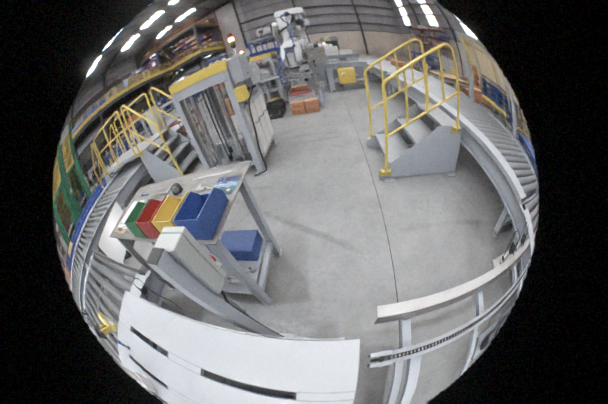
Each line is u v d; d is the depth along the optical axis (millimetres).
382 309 569
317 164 2566
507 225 1079
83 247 1574
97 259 1414
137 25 4535
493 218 1249
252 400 336
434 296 528
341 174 2312
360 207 1885
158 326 572
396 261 1388
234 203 2368
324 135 3131
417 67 6421
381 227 1658
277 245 1672
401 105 3631
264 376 418
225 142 2436
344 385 352
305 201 2119
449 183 1787
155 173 3023
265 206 2202
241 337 538
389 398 479
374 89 4813
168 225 785
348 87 5316
